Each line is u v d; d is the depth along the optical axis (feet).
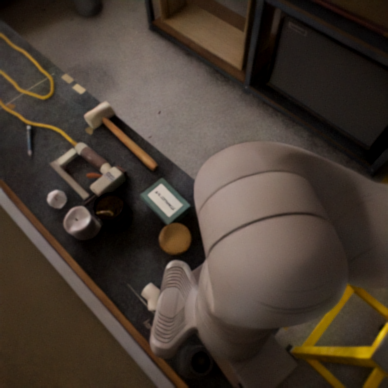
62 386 2.299
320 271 0.446
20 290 2.572
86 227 2.705
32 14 8.636
